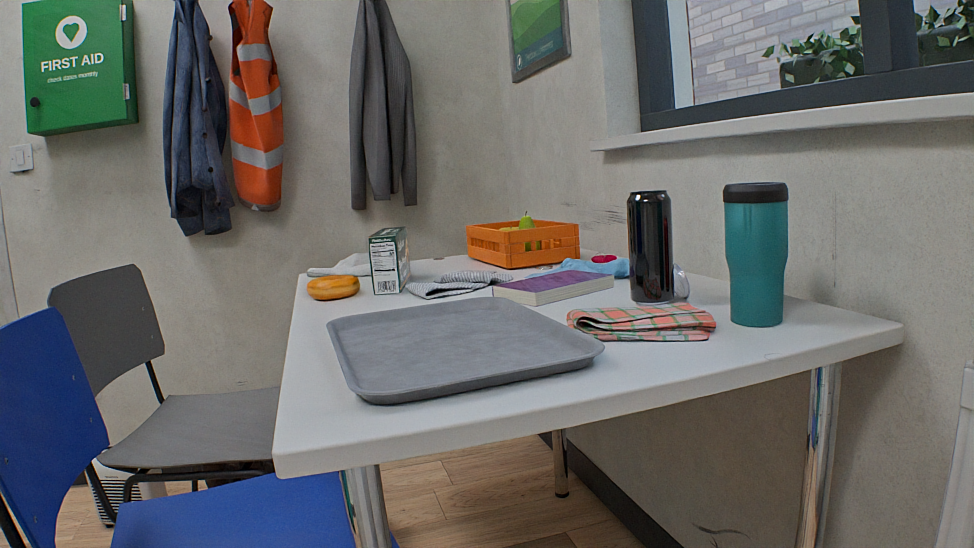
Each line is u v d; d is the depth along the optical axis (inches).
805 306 31.26
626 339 27.81
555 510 65.18
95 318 46.01
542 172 72.36
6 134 65.22
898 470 27.69
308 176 77.98
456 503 68.30
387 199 74.71
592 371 24.19
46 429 27.04
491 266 54.31
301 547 30.76
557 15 61.77
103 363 45.56
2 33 63.00
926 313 25.61
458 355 27.45
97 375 44.01
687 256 45.49
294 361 28.62
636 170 51.23
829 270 31.73
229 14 67.18
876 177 27.69
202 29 67.92
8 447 21.55
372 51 72.85
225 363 78.04
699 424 46.22
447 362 26.51
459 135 83.02
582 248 64.04
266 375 79.88
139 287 52.90
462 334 31.09
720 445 43.67
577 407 21.23
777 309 28.08
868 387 29.60
